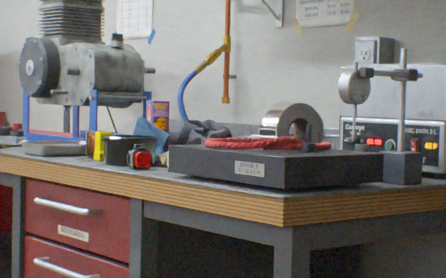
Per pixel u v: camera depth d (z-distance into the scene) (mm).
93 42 2326
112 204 1660
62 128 3129
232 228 1365
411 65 1584
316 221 1267
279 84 2211
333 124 2062
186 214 1462
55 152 1873
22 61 2322
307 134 1364
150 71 2285
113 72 2150
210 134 1993
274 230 1287
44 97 2298
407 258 1890
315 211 1264
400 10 1899
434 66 1544
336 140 1853
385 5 1932
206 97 2453
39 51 2243
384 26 1935
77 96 2179
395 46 1911
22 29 3379
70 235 1792
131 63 2186
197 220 1438
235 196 1304
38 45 2247
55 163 1759
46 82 2237
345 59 2029
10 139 2190
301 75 2147
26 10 3350
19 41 3401
